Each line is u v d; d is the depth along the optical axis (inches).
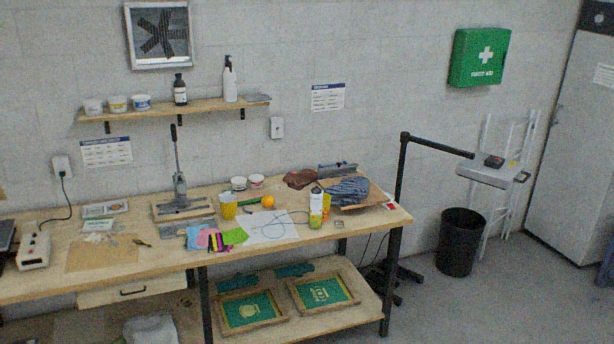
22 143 87.65
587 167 124.94
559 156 132.97
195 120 97.81
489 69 114.14
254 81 98.72
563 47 125.29
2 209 91.50
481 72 113.64
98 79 87.64
